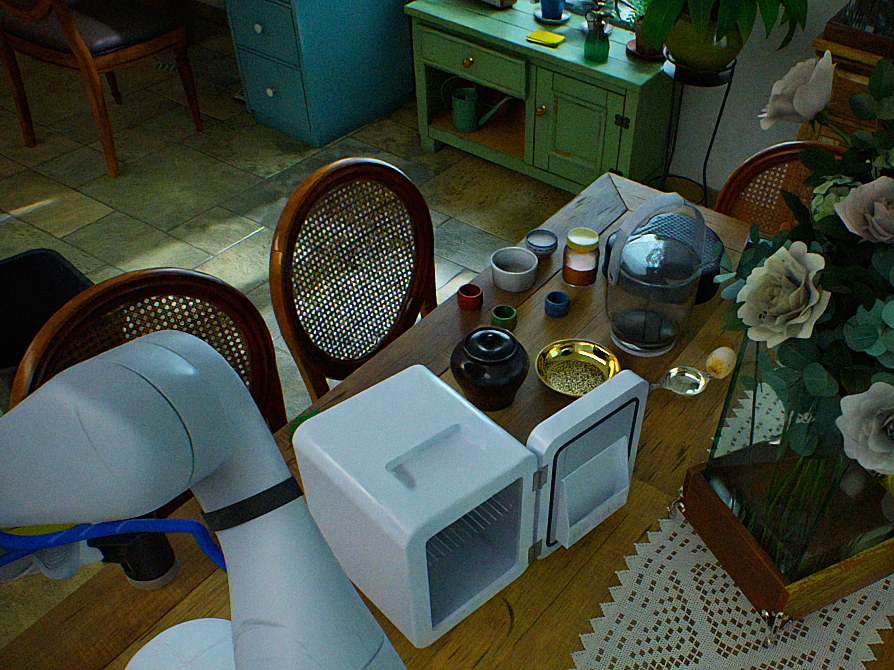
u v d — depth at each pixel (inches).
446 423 39.63
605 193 75.78
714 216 74.76
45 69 146.52
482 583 43.95
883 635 45.62
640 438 54.40
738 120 125.40
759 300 32.26
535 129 125.56
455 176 134.68
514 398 55.94
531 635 43.53
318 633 20.46
